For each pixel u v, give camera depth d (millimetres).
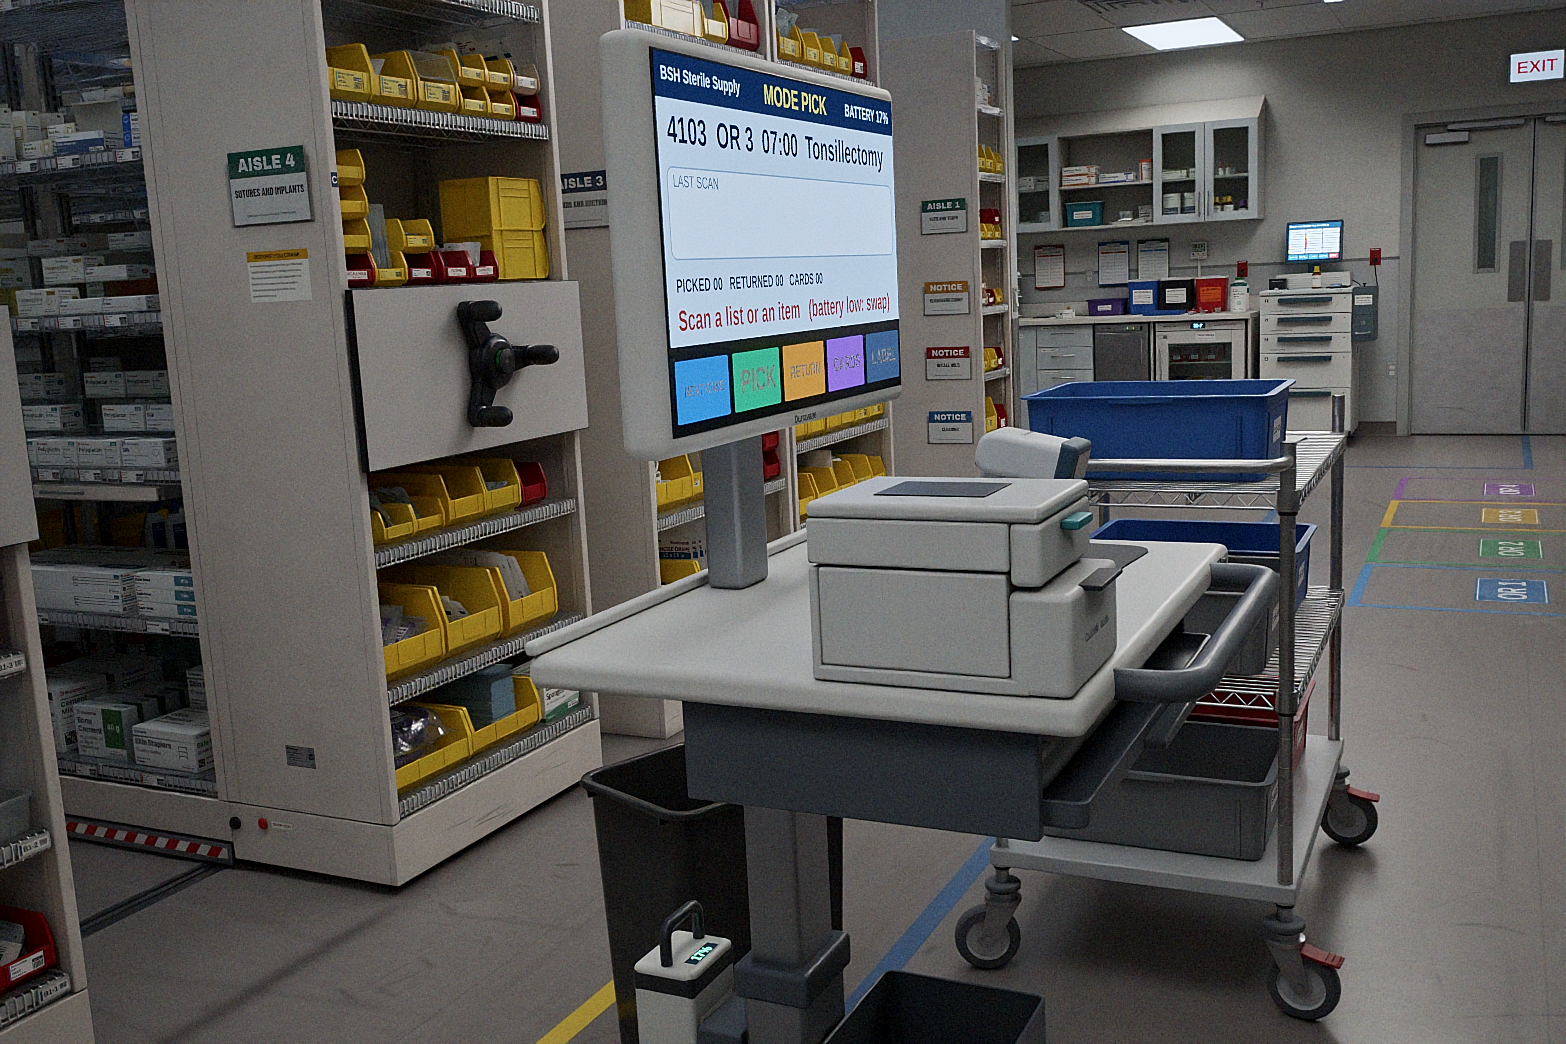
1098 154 10774
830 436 5261
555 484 3850
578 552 3839
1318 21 9414
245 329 3142
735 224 1238
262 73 3003
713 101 1198
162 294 3230
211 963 2955
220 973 2909
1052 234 11035
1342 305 9623
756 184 1271
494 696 3605
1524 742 3861
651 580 4183
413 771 3291
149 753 3562
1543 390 9831
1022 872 3197
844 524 1049
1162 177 10353
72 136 3303
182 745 3500
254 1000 2789
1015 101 10988
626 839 2376
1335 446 2918
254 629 3283
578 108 4027
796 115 1339
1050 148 10595
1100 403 2574
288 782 3318
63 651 4556
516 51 3678
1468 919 2868
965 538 1010
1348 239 10143
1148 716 1241
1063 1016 2577
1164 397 2511
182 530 4127
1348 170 10069
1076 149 10838
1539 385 9837
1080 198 10886
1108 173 10766
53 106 3930
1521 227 9727
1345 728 4047
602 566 4250
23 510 2339
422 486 3418
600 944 2952
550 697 3771
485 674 3599
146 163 3185
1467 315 9955
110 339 5179
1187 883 2567
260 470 3193
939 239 6744
